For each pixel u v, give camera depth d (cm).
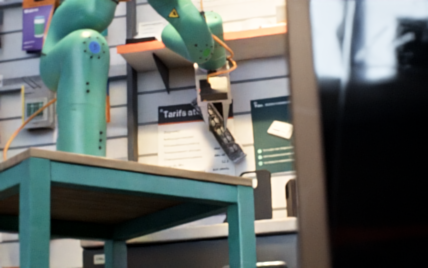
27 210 147.0
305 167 32.1
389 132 31.9
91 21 187.5
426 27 32.6
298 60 33.1
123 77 270.2
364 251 31.0
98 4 187.5
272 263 205.2
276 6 258.2
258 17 266.1
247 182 174.0
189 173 166.6
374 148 31.9
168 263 214.7
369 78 32.6
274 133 256.1
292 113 32.7
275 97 258.6
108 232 204.2
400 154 31.7
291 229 208.7
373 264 30.9
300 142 32.4
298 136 32.4
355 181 31.7
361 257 31.0
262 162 254.8
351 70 32.8
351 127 32.2
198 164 259.1
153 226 192.7
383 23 33.0
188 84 266.1
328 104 32.6
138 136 265.7
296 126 32.5
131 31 270.0
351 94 32.5
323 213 31.6
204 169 258.3
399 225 31.0
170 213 188.5
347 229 31.3
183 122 263.3
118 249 204.4
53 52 186.9
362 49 32.9
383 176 31.6
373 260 30.9
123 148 265.9
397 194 31.3
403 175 31.5
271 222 210.1
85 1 187.5
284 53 260.4
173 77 267.8
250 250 170.5
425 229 30.8
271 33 245.3
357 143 32.0
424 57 32.4
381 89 32.4
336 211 31.6
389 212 31.2
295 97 32.8
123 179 158.4
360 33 33.0
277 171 253.1
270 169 253.7
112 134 267.8
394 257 30.8
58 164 151.7
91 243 219.2
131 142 261.2
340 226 31.4
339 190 31.7
